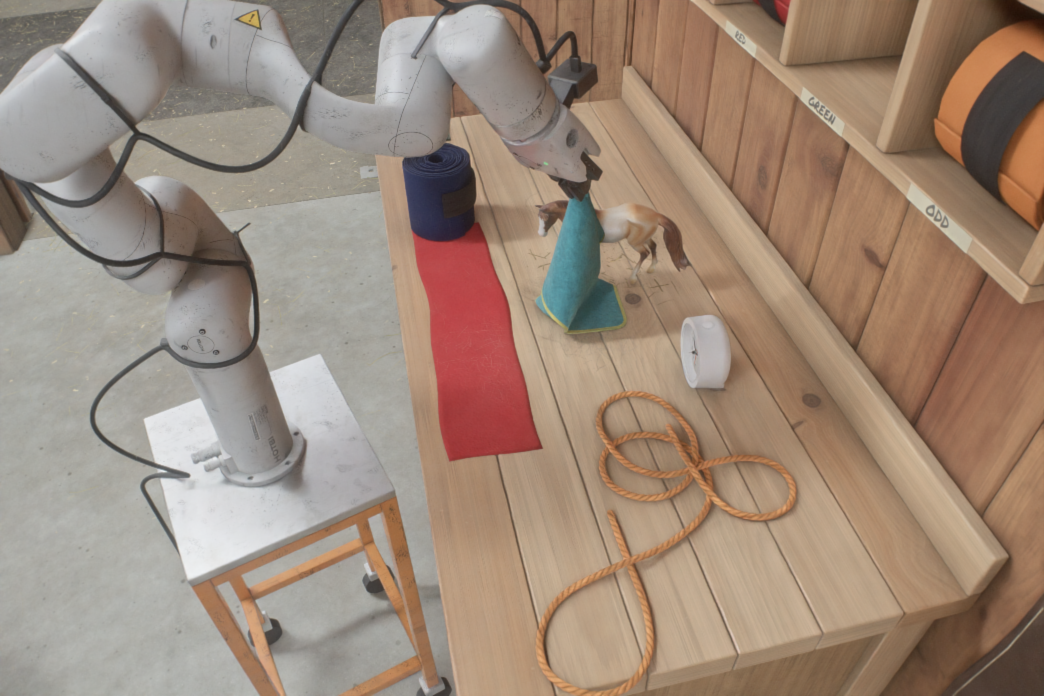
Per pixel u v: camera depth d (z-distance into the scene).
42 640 1.679
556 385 1.009
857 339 0.947
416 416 0.974
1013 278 0.489
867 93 0.685
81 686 1.602
